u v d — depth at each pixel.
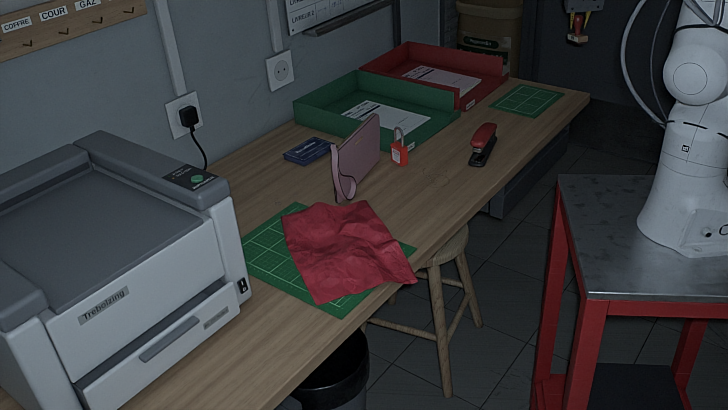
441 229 1.191
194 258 0.917
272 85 1.547
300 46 1.600
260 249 1.167
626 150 2.847
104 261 0.833
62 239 0.883
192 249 0.909
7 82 1.045
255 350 0.955
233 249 0.979
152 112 1.299
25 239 0.888
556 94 1.674
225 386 0.898
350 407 1.565
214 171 1.434
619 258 1.094
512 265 2.282
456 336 2.001
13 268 0.776
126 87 1.232
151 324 0.886
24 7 1.031
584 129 2.930
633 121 2.763
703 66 0.887
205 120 1.420
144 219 0.914
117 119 1.237
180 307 1.019
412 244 1.157
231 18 1.394
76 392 0.829
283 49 1.554
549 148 1.570
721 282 1.025
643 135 2.764
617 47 2.656
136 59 1.232
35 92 1.089
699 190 1.052
